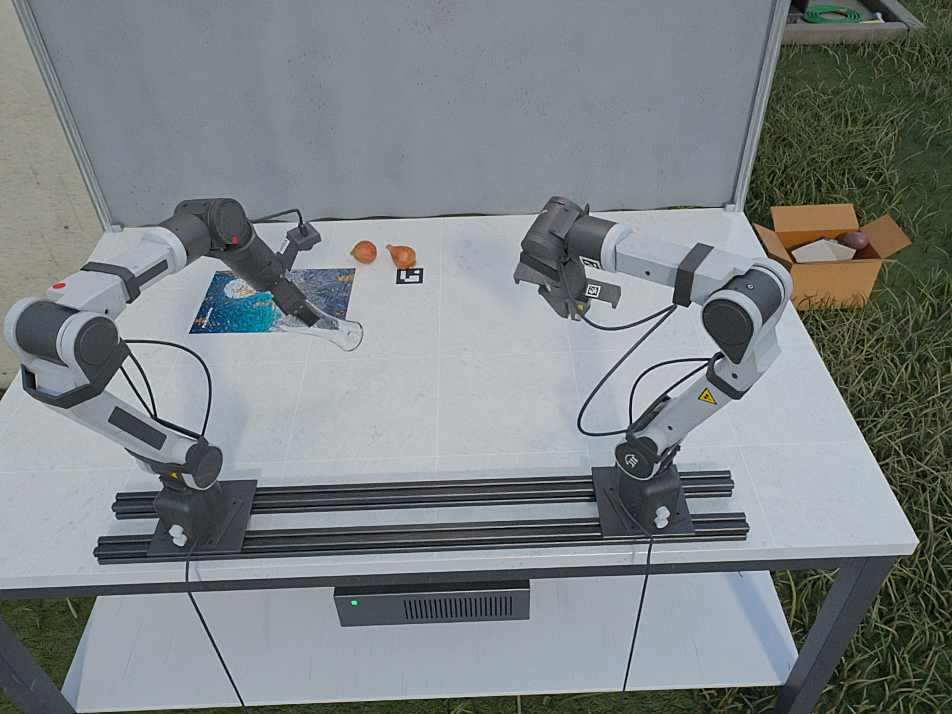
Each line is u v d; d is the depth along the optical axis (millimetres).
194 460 1008
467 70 1600
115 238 1770
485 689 1506
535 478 1184
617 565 1155
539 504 1185
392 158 1719
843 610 1255
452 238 1742
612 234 897
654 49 1578
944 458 2139
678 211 1807
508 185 1763
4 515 1191
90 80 1589
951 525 1954
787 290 839
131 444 928
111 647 1588
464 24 1540
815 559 1159
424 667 1542
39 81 1839
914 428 2221
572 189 1791
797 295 2673
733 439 1275
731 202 1797
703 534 1114
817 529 1141
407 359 1440
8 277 2219
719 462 1239
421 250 1708
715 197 1802
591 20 1540
